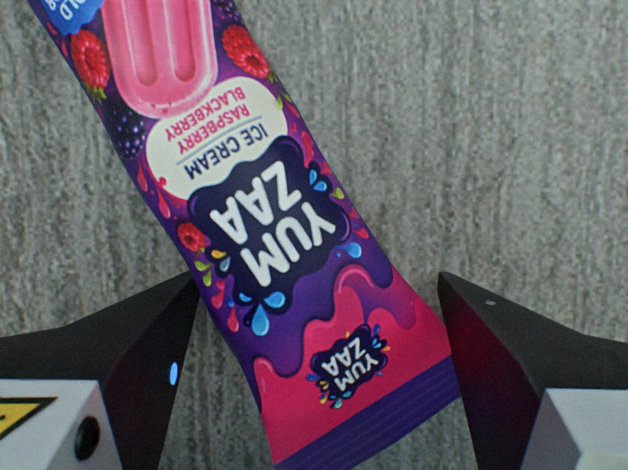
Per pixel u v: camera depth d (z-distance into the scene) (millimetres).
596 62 132
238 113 106
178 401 148
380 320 116
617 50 131
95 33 104
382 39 133
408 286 123
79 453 66
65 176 141
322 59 134
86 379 76
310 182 111
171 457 150
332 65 134
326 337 112
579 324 140
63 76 138
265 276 108
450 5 131
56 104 139
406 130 136
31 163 141
